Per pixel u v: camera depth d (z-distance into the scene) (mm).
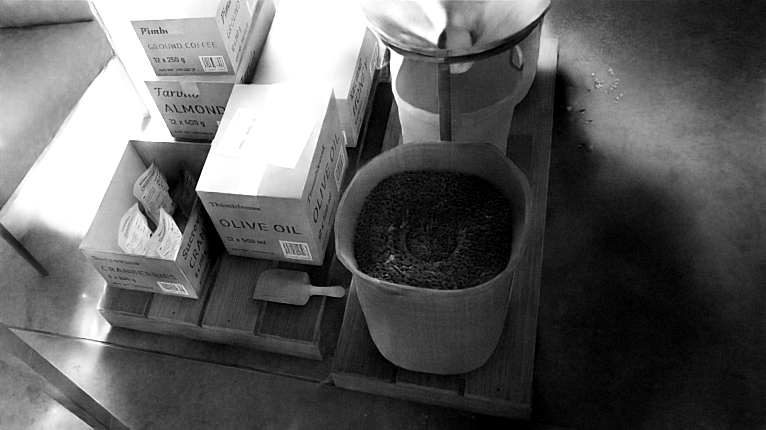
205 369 1839
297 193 1561
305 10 2040
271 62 1958
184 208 1872
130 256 1718
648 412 1513
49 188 2349
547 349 1646
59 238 2217
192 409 1788
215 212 1705
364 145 2112
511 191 1306
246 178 1621
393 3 1398
